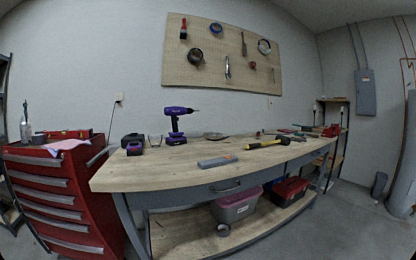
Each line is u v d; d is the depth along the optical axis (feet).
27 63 1.225
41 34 1.277
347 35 3.689
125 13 2.393
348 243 1.329
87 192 1.396
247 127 4.076
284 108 4.693
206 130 3.584
